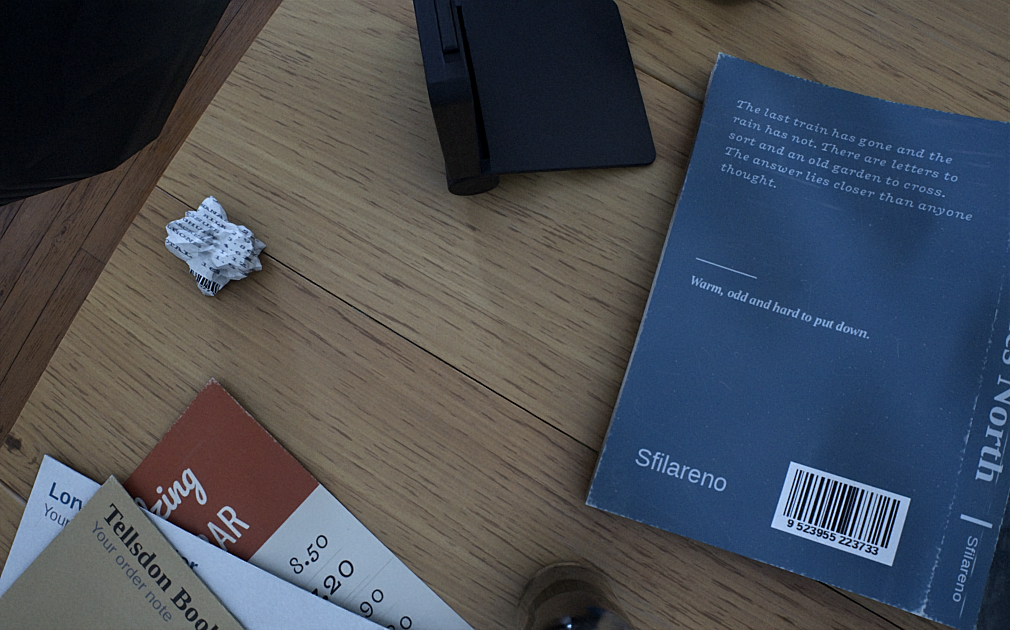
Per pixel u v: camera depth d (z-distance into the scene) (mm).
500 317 263
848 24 272
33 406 271
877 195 238
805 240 242
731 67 257
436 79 181
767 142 251
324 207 274
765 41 273
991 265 218
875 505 215
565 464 253
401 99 279
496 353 261
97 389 270
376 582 251
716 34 275
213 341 270
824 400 229
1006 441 206
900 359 223
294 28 288
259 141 281
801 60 270
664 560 245
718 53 273
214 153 282
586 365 258
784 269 241
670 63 274
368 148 277
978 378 211
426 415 260
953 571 201
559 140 257
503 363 260
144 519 252
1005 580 207
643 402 240
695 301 244
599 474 238
